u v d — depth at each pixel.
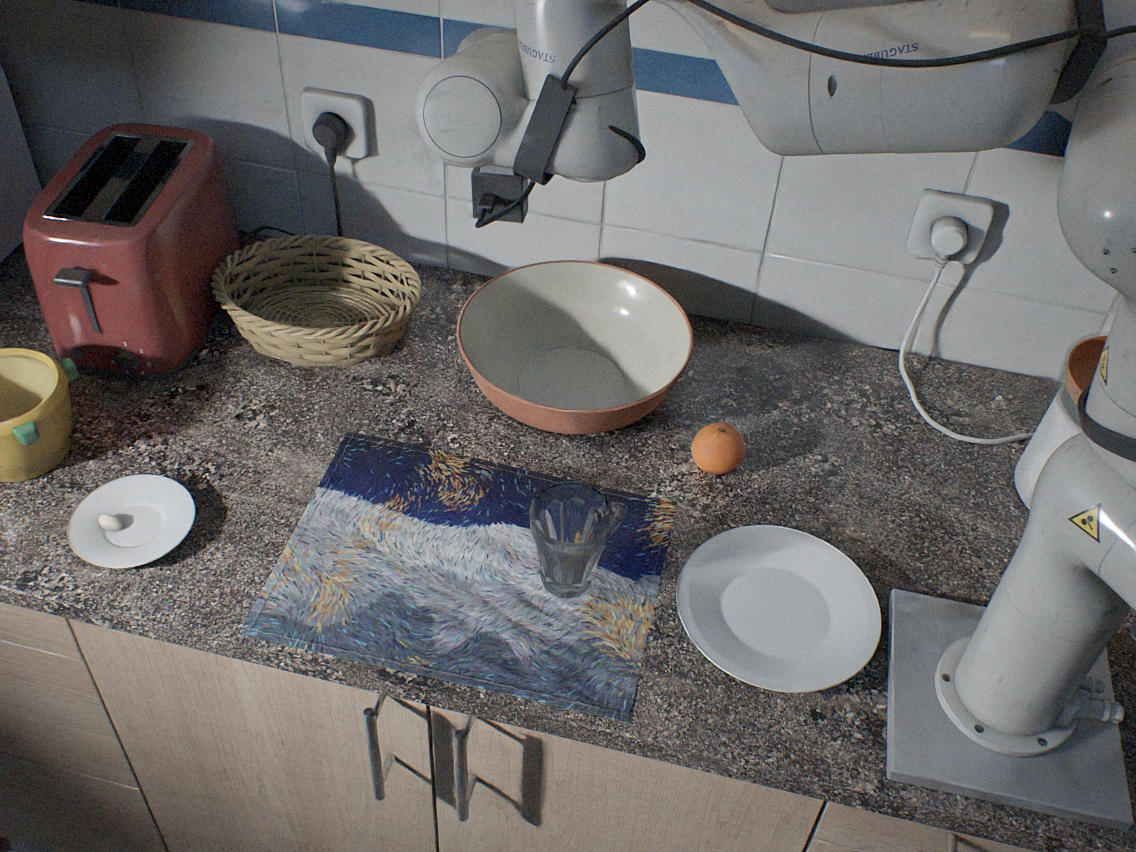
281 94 1.387
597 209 1.391
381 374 1.343
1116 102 0.649
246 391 1.311
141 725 1.322
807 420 1.320
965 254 1.294
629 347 1.370
